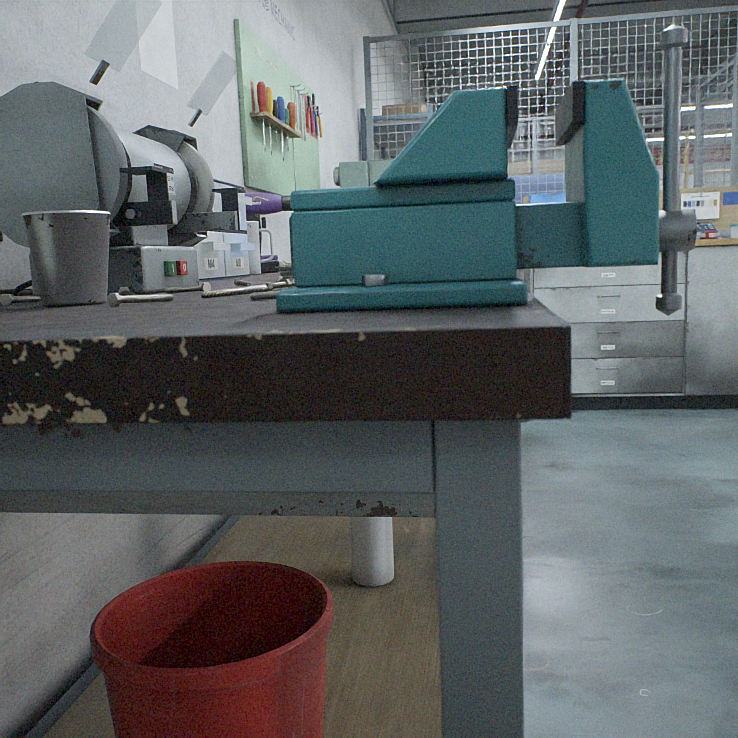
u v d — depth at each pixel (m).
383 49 5.983
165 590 0.979
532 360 0.312
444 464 0.345
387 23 6.289
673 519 2.413
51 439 0.373
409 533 1.846
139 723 0.781
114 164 0.764
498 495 0.344
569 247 0.461
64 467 0.375
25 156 0.764
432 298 0.434
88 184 0.759
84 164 0.756
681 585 1.944
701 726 1.374
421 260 0.462
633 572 2.034
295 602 0.979
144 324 0.408
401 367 0.321
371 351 0.322
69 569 1.327
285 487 0.359
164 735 0.772
